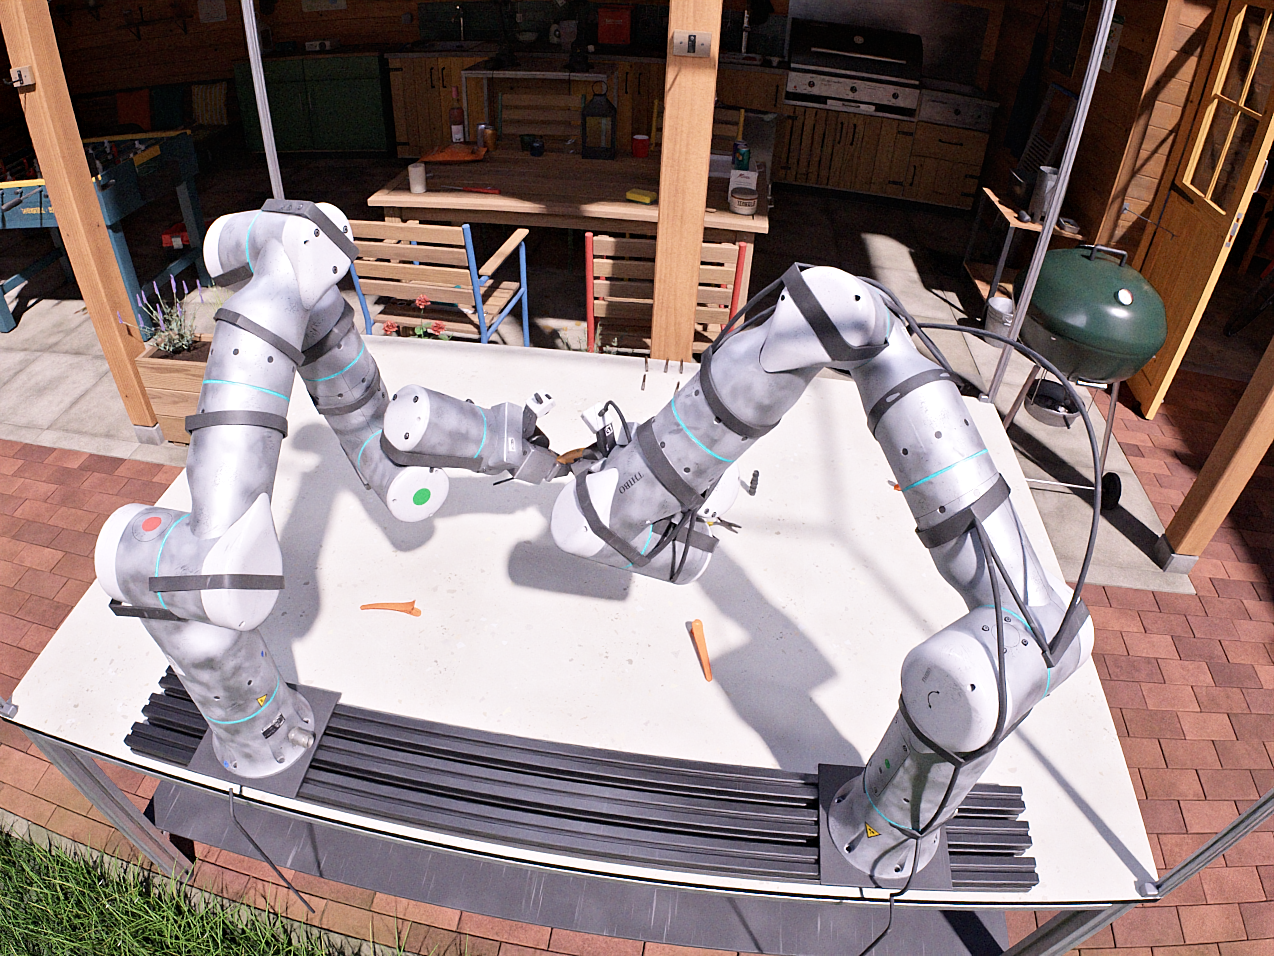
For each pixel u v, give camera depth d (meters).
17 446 2.744
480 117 5.178
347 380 1.000
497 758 1.021
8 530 2.356
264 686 0.908
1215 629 2.196
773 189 5.303
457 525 1.439
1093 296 2.142
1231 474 2.110
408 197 2.853
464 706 1.129
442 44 5.293
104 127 4.755
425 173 3.095
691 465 0.843
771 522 1.477
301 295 0.805
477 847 0.953
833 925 1.321
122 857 1.526
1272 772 1.758
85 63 5.732
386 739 1.038
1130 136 2.969
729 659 1.219
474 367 1.878
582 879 1.393
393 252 2.397
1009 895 0.897
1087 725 1.109
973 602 0.745
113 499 2.520
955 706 0.659
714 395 0.800
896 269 4.316
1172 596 2.319
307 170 5.564
